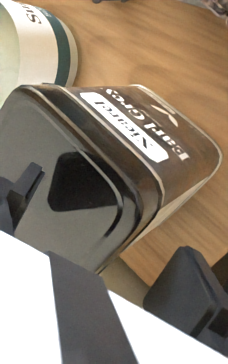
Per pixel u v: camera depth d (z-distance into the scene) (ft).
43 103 0.473
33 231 0.522
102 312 0.185
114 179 0.414
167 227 0.761
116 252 0.445
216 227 0.693
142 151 0.485
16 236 0.550
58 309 0.166
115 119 0.531
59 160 0.471
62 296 0.180
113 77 0.803
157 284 0.443
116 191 0.416
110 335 0.166
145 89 0.740
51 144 0.477
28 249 0.227
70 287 0.196
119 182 0.410
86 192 0.447
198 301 0.342
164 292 0.416
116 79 0.799
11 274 0.186
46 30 0.747
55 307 0.166
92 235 0.450
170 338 0.203
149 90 0.737
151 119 0.604
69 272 0.216
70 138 0.450
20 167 0.523
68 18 0.866
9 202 0.342
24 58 0.686
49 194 0.490
